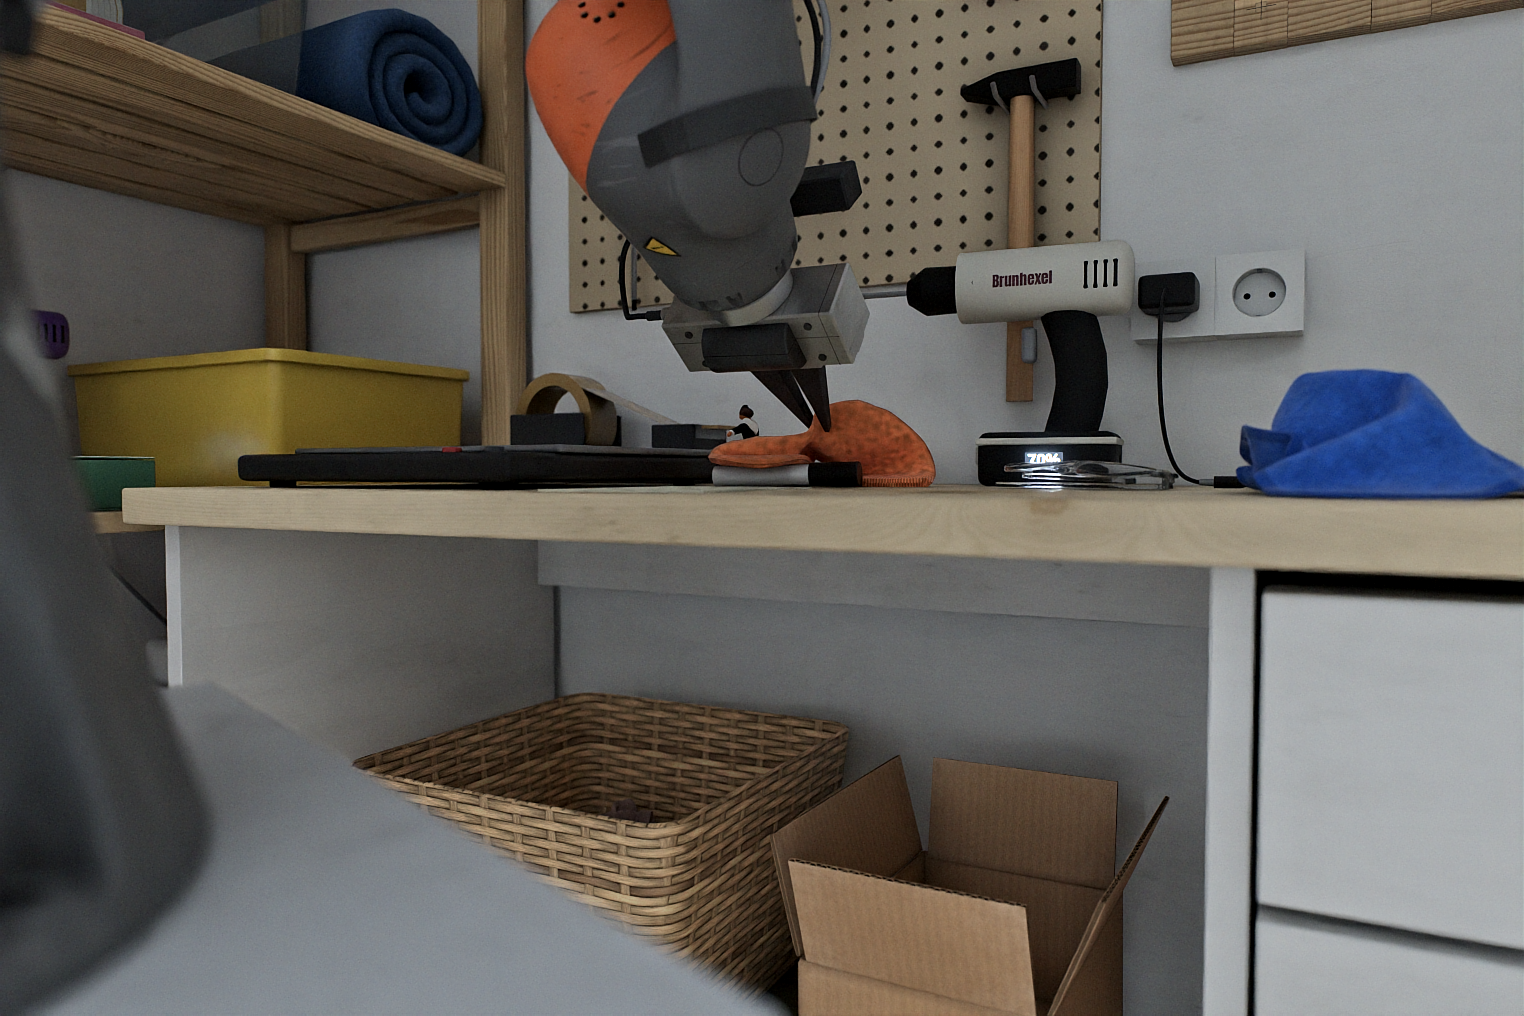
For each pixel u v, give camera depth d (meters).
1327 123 0.871
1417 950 0.432
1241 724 0.474
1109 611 0.923
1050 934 0.862
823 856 0.772
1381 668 0.434
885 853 0.856
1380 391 0.536
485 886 0.206
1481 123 0.822
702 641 1.175
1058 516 0.475
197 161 1.119
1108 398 0.961
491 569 1.155
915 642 1.056
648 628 1.209
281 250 1.408
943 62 1.011
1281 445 0.550
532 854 0.769
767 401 1.126
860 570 1.033
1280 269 0.854
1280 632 0.451
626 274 1.192
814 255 1.081
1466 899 0.423
